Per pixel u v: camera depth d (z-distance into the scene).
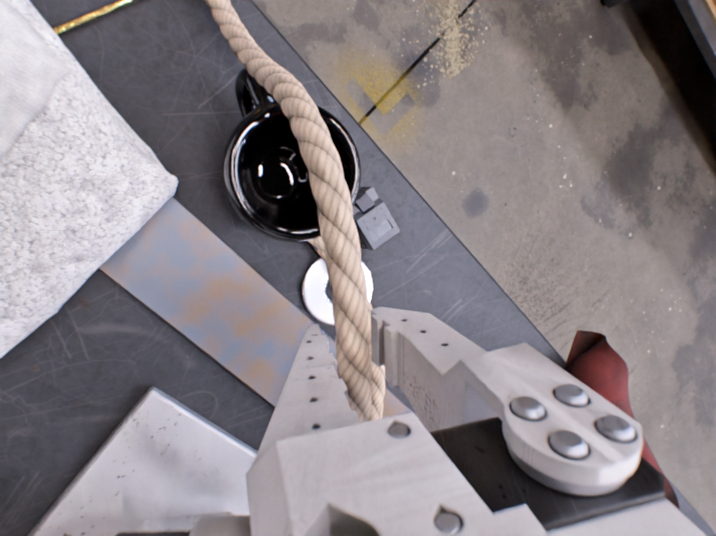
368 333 0.141
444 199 1.293
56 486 0.253
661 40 1.490
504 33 1.296
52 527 0.245
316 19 1.119
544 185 1.402
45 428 0.248
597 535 0.074
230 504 0.276
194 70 0.252
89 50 0.235
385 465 0.082
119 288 0.252
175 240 0.253
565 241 1.453
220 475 0.272
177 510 0.266
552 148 1.396
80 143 0.202
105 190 0.209
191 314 0.260
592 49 1.403
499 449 0.090
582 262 1.486
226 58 0.257
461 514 0.073
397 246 0.305
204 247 0.258
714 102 1.601
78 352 0.249
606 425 0.082
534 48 1.334
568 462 0.077
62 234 0.205
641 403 1.651
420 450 0.085
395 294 0.309
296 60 0.270
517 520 0.071
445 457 0.083
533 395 0.092
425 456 0.084
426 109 1.243
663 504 0.079
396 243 0.305
